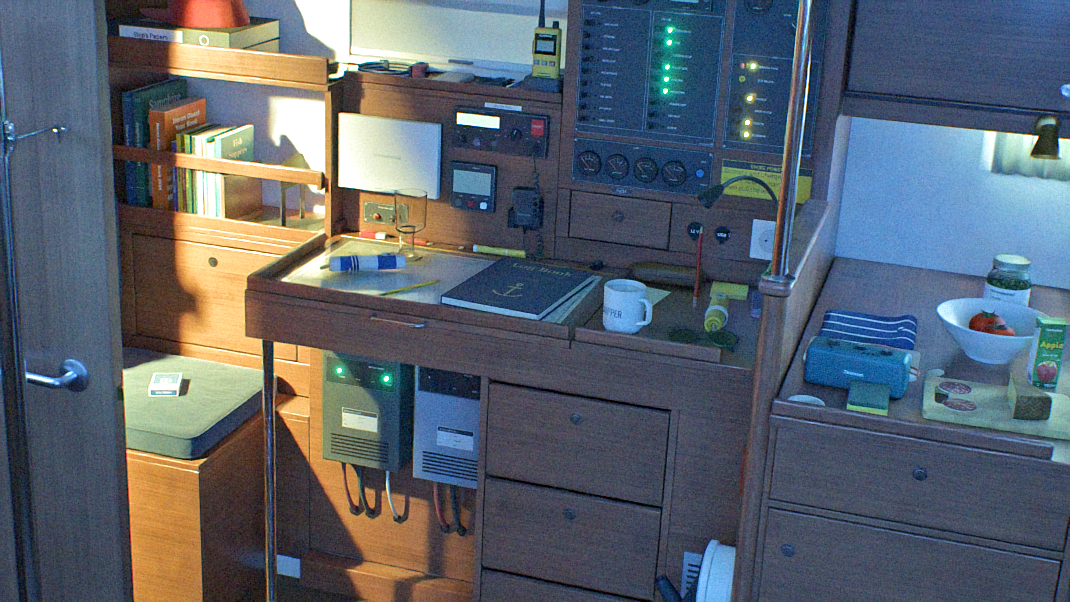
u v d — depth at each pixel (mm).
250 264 3392
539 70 3179
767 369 2361
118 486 2050
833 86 2767
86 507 2078
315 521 3433
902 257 3180
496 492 2902
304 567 3416
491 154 3203
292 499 3435
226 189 3376
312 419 3348
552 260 3224
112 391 2001
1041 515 2275
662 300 2996
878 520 2365
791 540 2423
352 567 3387
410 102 3227
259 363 3467
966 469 2290
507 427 2850
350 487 3372
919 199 3144
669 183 3087
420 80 3201
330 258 3030
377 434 3208
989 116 2771
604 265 3199
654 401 2733
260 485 3383
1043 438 2309
